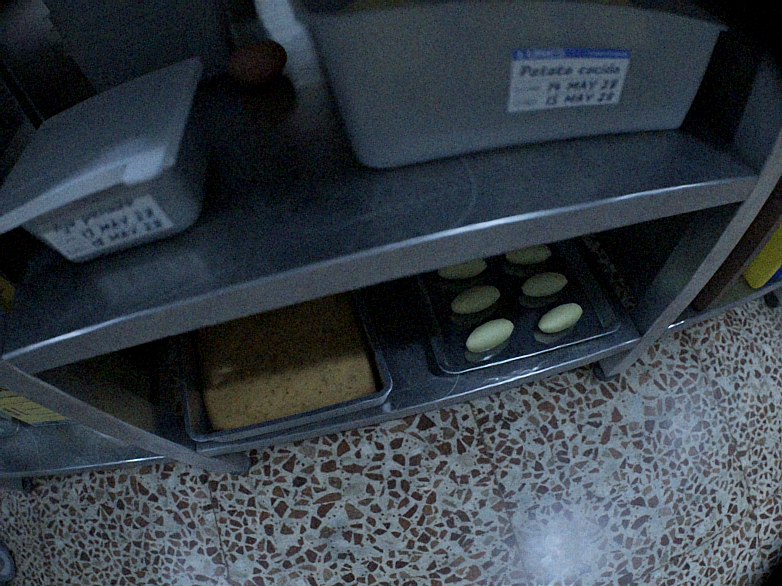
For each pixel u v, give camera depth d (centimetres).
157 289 22.1
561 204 21.4
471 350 47.0
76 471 48.3
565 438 58.4
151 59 42.8
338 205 23.3
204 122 30.4
